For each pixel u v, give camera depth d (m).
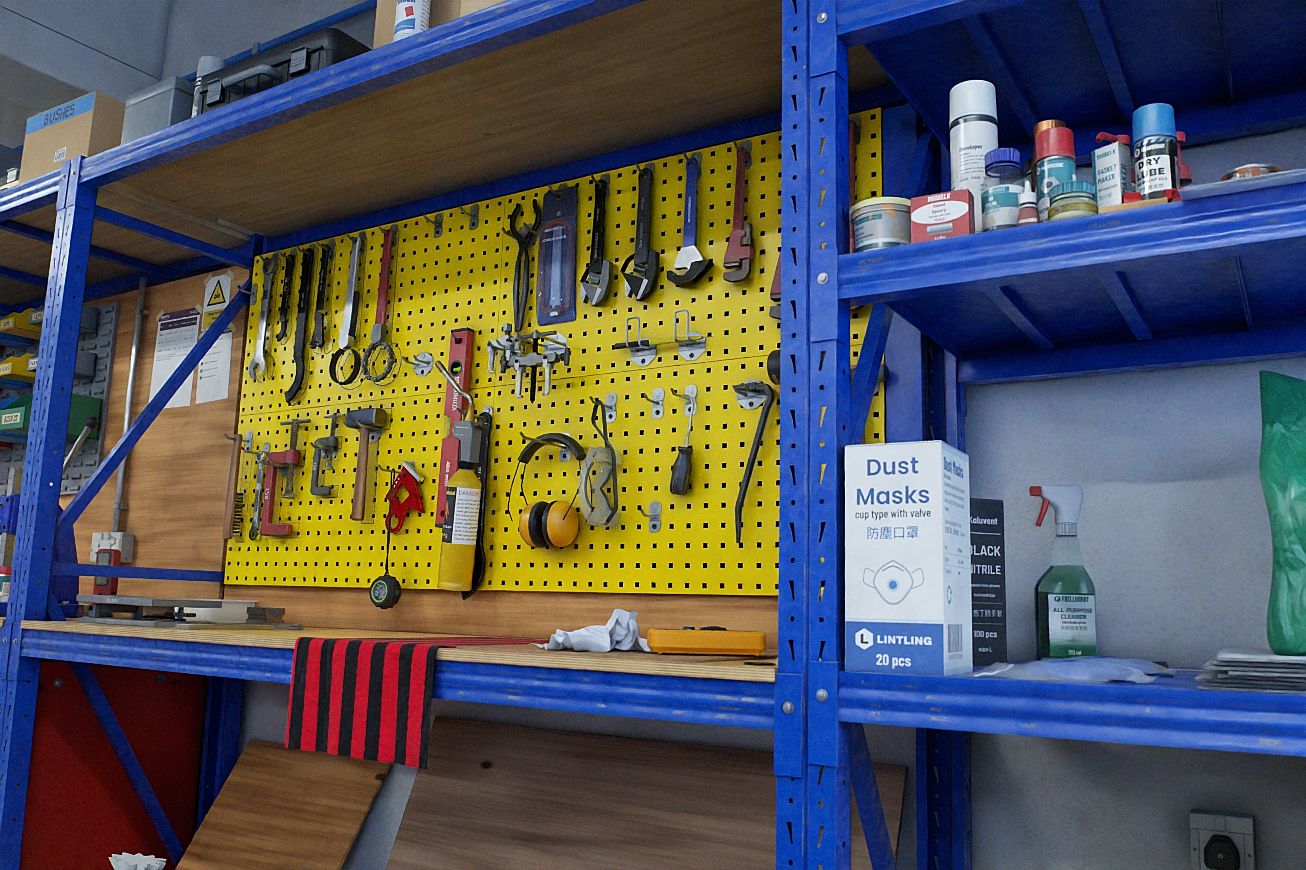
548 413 2.273
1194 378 1.698
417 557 2.413
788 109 1.462
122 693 2.606
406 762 1.631
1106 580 1.722
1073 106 1.739
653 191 2.215
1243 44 1.529
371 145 2.343
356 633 2.216
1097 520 1.744
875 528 1.308
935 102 1.742
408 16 1.999
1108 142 1.770
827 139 1.422
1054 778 1.716
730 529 1.994
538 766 2.215
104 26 3.364
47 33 3.199
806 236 1.417
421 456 2.455
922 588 1.266
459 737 2.361
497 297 2.405
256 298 2.885
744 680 1.363
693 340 2.073
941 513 1.269
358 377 2.614
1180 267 1.387
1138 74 1.628
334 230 2.818
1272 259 1.344
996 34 1.530
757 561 1.953
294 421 2.679
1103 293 1.509
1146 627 1.679
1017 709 1.178
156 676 2.687
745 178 2.098
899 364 1.866
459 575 2.232
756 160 2.091
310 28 3.029
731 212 2.103
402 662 1.669
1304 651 1.163
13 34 3.109
